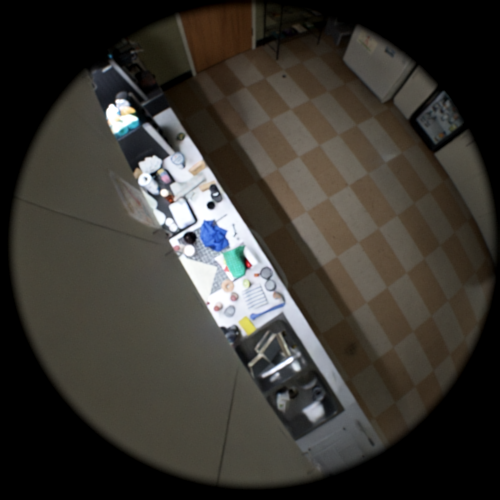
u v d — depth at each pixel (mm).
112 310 307
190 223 1465
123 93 1133
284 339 1554
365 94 2625
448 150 2212
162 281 547
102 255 362
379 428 2092
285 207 2424
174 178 1518
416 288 2298
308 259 2348
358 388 2164
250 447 418
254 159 2500
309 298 2294
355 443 1271
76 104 595
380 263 2338
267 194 2445
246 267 1430
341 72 2673
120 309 327
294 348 1527
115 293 338
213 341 634
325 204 2427
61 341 196
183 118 2580
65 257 271
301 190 2449
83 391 184
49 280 224
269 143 2526
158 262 595
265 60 2698
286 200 2435
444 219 2401
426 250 2353
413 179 2467
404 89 2262
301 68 2678
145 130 1198
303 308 2281
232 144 2527
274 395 1501
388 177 2469
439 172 2481
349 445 1270
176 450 241
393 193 2443
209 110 2592
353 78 2661
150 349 338
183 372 386
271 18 2360
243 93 2623
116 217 498
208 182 1443
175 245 1343
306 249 2362
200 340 551
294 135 2539
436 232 2381
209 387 440
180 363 397
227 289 1394
